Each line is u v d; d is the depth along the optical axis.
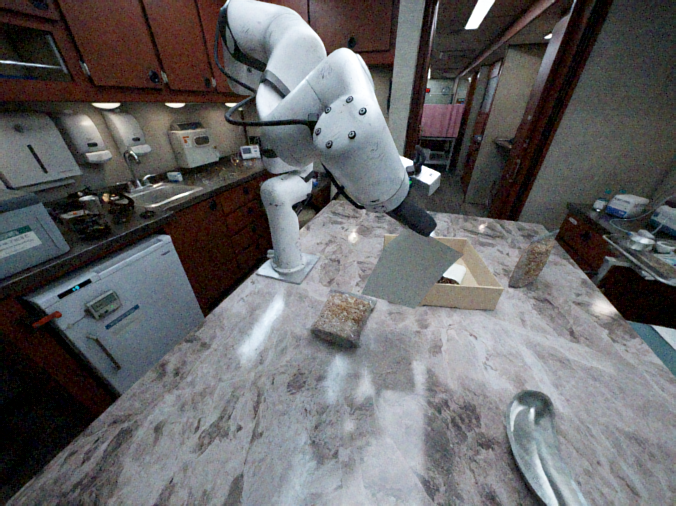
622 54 1.254
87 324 1.009
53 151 1.198
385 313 0.688
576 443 0.425
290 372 0.537
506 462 0.402
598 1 1.181
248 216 2.087
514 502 0.362
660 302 1.146
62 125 1.244
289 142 0.274
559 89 1.371
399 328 0.642
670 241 0.956
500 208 1.889
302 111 0.261
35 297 0.881
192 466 0.398
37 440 1.188
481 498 0.365
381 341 0.607
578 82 1.352
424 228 0.349
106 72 1.173
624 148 1.432
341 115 0.226
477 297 0.673
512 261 0.915
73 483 0.380
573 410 0.470
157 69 1.387
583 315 0.681
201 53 1.630
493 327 0.645
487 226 1.175
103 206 1.385
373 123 0.214
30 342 0.890
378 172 0.250
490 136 3.483
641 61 1.247
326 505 0.359
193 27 1.549
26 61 1.116
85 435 0.435
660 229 1.181
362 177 0.249
